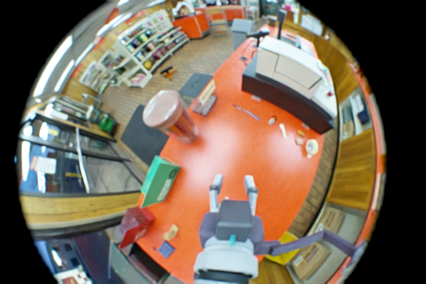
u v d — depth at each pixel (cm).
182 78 171.3
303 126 31.4
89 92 281.0
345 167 51.6
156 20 94.1
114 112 232.3
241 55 43.8
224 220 5.7
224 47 159.1
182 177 43.5
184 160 44.2
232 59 45.0
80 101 259.8
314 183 91.2
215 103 43.8
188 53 185.0
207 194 39.8
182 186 43.0
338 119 75.3
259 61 22.1
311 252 51.1
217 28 150.0
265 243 21.5
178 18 113.6
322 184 85.9
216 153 40.9
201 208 39.7
